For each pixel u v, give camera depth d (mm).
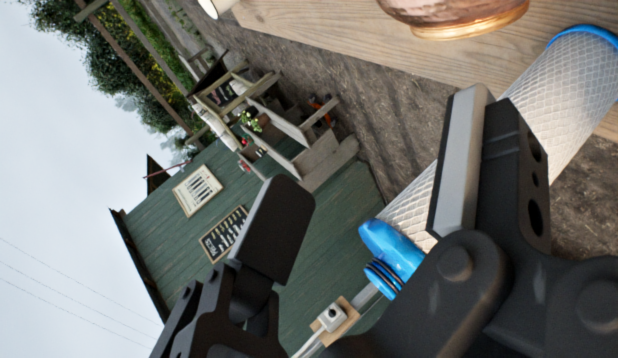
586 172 1310
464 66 384
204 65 5120
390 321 52
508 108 65
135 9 7253
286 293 3405
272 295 121
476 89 70
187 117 12815
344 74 2419
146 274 3594
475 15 201
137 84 11315
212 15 732
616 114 269
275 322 114
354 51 547
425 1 200
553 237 1776
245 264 117
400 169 2795
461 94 72
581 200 1432
